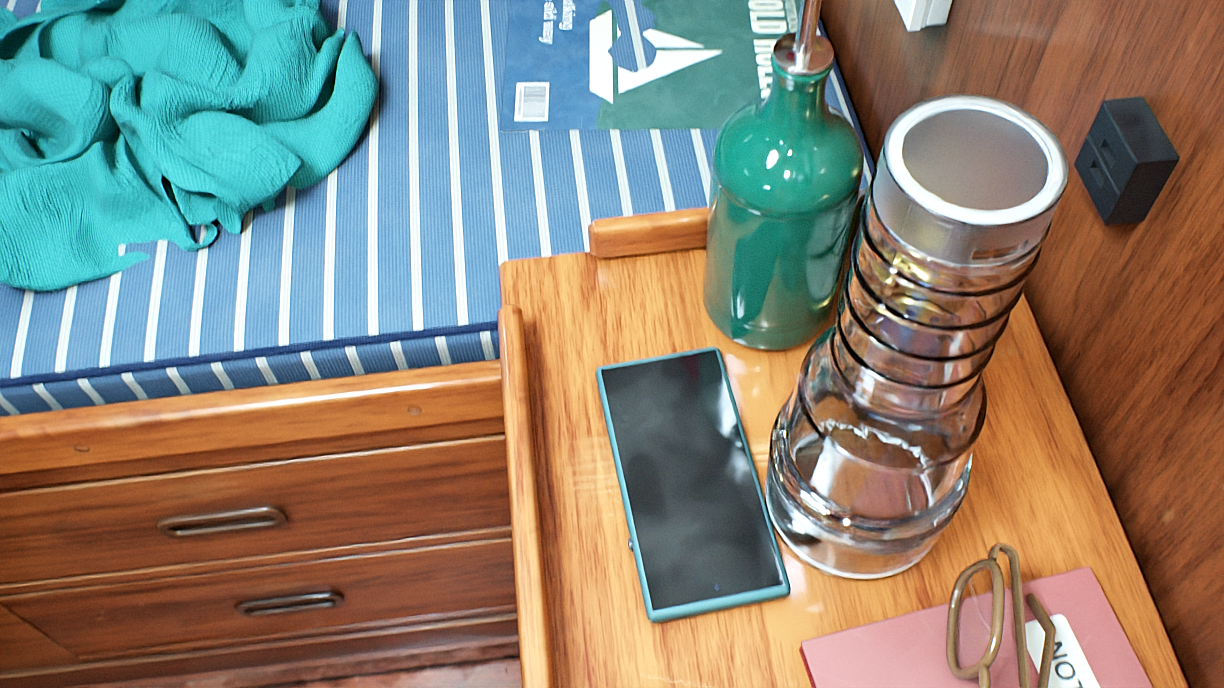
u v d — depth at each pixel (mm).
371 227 821
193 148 798
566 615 506
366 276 798
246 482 870
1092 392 549
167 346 773
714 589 501
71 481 836
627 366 576
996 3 609
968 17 651
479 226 819
